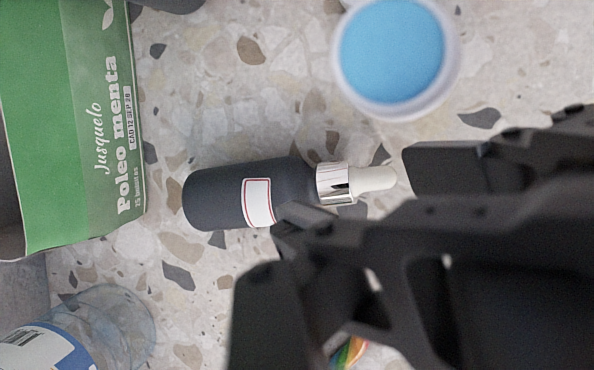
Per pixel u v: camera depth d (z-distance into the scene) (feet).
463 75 0.570
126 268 0.802
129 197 0.694
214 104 0.674
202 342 0.798
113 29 0.633
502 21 0.542
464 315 0.172
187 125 0.695
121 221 0.683
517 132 0.359
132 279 0.805
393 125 0.610
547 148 0.290
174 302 0.792
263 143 0.668
